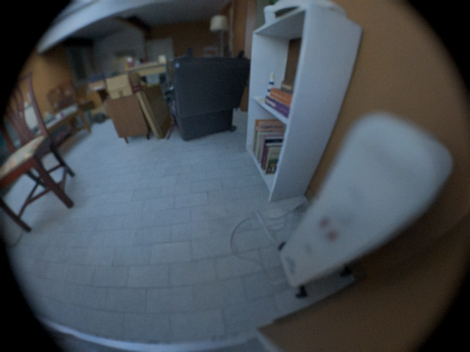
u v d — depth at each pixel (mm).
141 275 475
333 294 411
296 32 500
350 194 189
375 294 199
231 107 1185
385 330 74
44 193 566
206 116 1217
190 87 831
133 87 999
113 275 448
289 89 583
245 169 1020
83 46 2075
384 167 132
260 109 964
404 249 293
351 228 189
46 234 478
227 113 1309
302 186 787
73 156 1141
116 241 565
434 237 202
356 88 404
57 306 254
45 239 454
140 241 586
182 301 428
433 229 208
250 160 1106
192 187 869
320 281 490
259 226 691
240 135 1435
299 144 574
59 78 1684
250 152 1080
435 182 77
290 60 717
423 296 74
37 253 374
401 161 100
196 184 890
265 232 667
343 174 199
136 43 2943
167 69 1531
